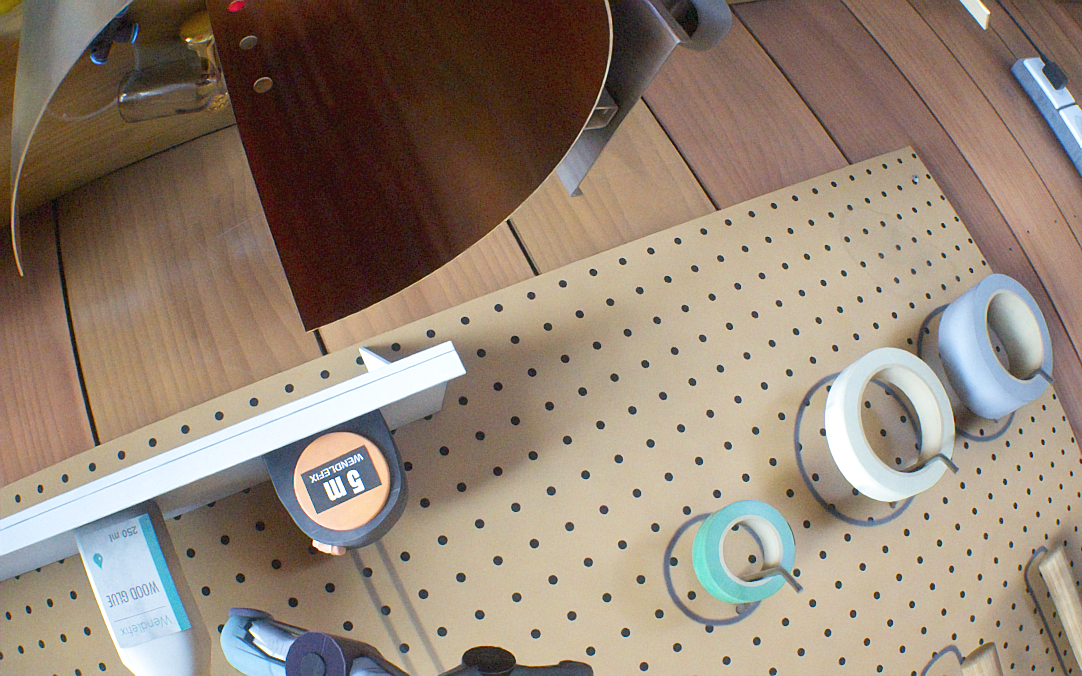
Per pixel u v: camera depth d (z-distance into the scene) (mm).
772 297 603
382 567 462
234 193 579
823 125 742
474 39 303
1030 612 528
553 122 278
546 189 635
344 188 323
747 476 535
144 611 352
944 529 547
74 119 483
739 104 725
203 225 562
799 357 585
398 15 331
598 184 648
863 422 572
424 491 487
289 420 393
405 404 468
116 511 351
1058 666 508
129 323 517
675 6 349
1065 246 769
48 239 527
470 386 523
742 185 681
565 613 471
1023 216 766
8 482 440
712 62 744
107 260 533
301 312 300
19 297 501
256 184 320
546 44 269
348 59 341
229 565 440
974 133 806
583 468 515
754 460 541
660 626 478
